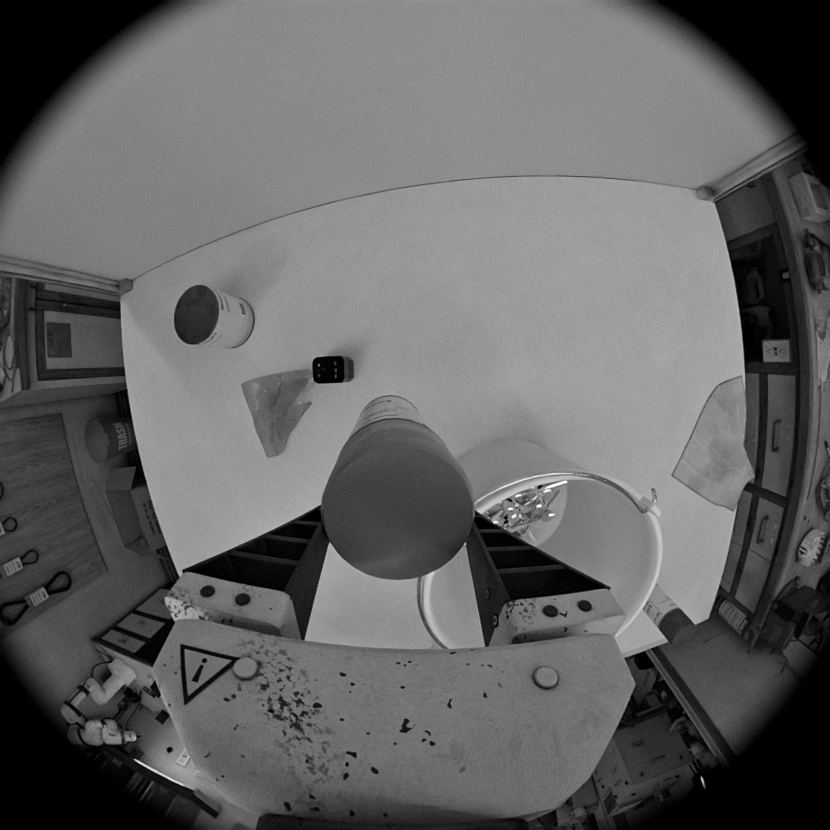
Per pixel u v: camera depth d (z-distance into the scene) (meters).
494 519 0.574
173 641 0.051
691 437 0.546
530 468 0.352
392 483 0.118
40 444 1.019
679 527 0.573
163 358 0.612
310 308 0.575
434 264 0.549
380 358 0.578
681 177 0.438
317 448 0.608
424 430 0.153
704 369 0.527
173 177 0.332
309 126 0.324
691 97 0.220
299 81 0.240
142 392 0.628
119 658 0.979
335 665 0.054
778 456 0.643
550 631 0.070
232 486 0.635
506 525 0.574
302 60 0.210
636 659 1.354
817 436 0.497
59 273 0.399
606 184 0.497
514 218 0.526
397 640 0.656
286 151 0.365
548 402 0.565
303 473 0.616
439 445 0.134
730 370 0.520
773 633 0.468
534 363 0.558
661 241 0.502
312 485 0.618
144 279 0.593
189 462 0.638
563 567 0.097
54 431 1.121
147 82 0.160
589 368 0.551
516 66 0.242
